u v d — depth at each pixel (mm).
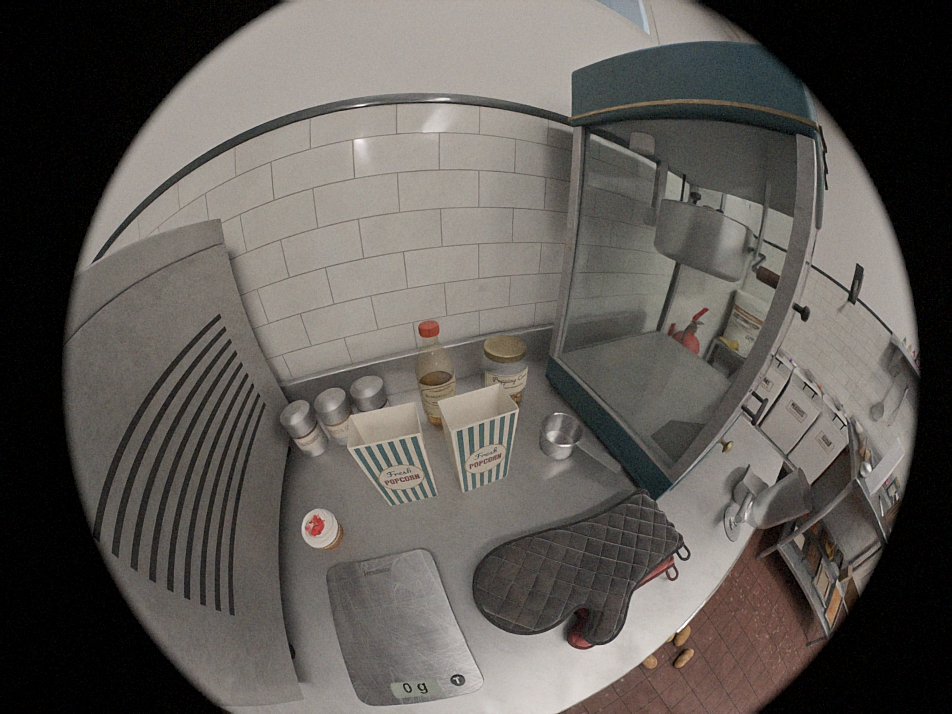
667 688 304
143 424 70
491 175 388
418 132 291
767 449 396
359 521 331
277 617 141
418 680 141
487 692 141
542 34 175
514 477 413
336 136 240
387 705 100
